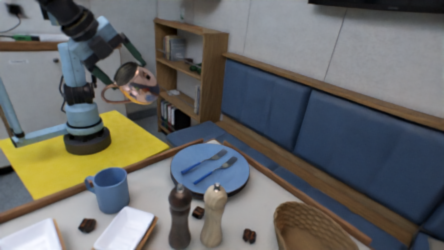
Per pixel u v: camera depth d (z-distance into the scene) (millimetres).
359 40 1045
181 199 469
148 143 943
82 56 467
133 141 944
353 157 1124
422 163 928
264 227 624
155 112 2698
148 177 744
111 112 1143
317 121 1209
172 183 733
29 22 1651
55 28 1757
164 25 1946
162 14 2176
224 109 1743
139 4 2090
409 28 914
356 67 1082
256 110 1510
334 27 1108
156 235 568
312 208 607
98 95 1819
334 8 1087
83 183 657
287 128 1364
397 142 976
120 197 595
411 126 927
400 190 1013
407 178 982
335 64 1148
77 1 1780
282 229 614
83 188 660
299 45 1261
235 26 1559
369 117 1021
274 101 1382
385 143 1004
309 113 1232
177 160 781
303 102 1256
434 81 901
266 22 1375
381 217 1151
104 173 619
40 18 1680
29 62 1455
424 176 935
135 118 2546
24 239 497
